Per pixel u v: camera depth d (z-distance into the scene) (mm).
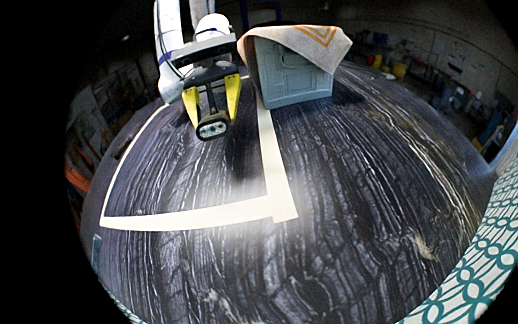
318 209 175
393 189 187
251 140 269
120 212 122
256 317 80
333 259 131
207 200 180
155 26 139
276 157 237
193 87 190
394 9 3535
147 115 485
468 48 1511
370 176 206
